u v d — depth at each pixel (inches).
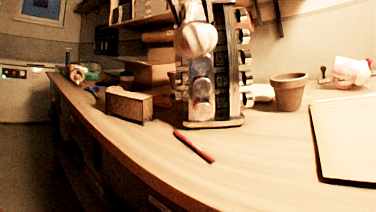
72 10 113.68
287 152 5.84
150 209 5.81
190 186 5.22
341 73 11.09
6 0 81.77
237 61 13.75
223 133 10.72
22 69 61.75
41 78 67.09
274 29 27.08
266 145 7.42
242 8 15.80
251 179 4.75
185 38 6.41
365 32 13.48
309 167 3.87
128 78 25.06
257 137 8.81
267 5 29.15
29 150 35.86
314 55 20.03
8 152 30.16
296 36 23.46
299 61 21.91
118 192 8.71
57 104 27.98
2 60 55.88
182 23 7.71
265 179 4.40
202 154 7.92
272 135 8.41
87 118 14.29
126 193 8.04
